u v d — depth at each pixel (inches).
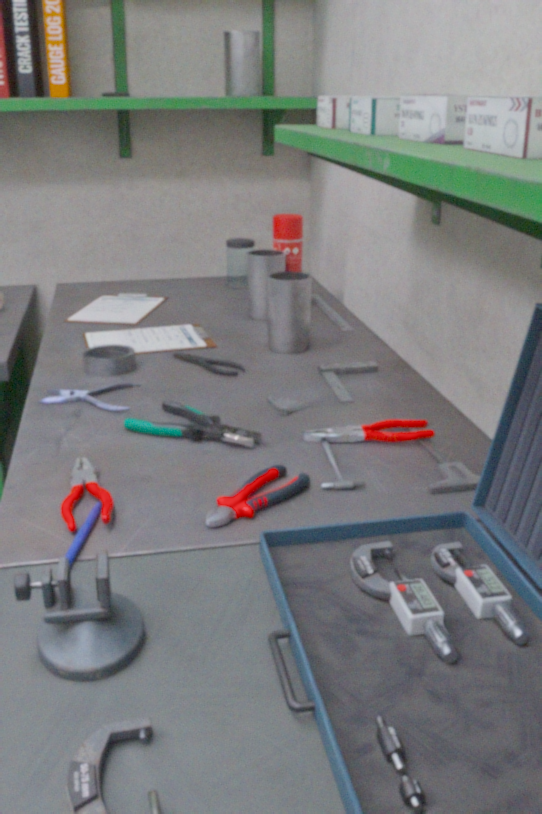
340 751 21.59
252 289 65.69
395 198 56.33
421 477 39.45
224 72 75.00
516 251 39.70
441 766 21.94
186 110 75.59
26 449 42.40
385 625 27.86
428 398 49.57
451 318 48.23
